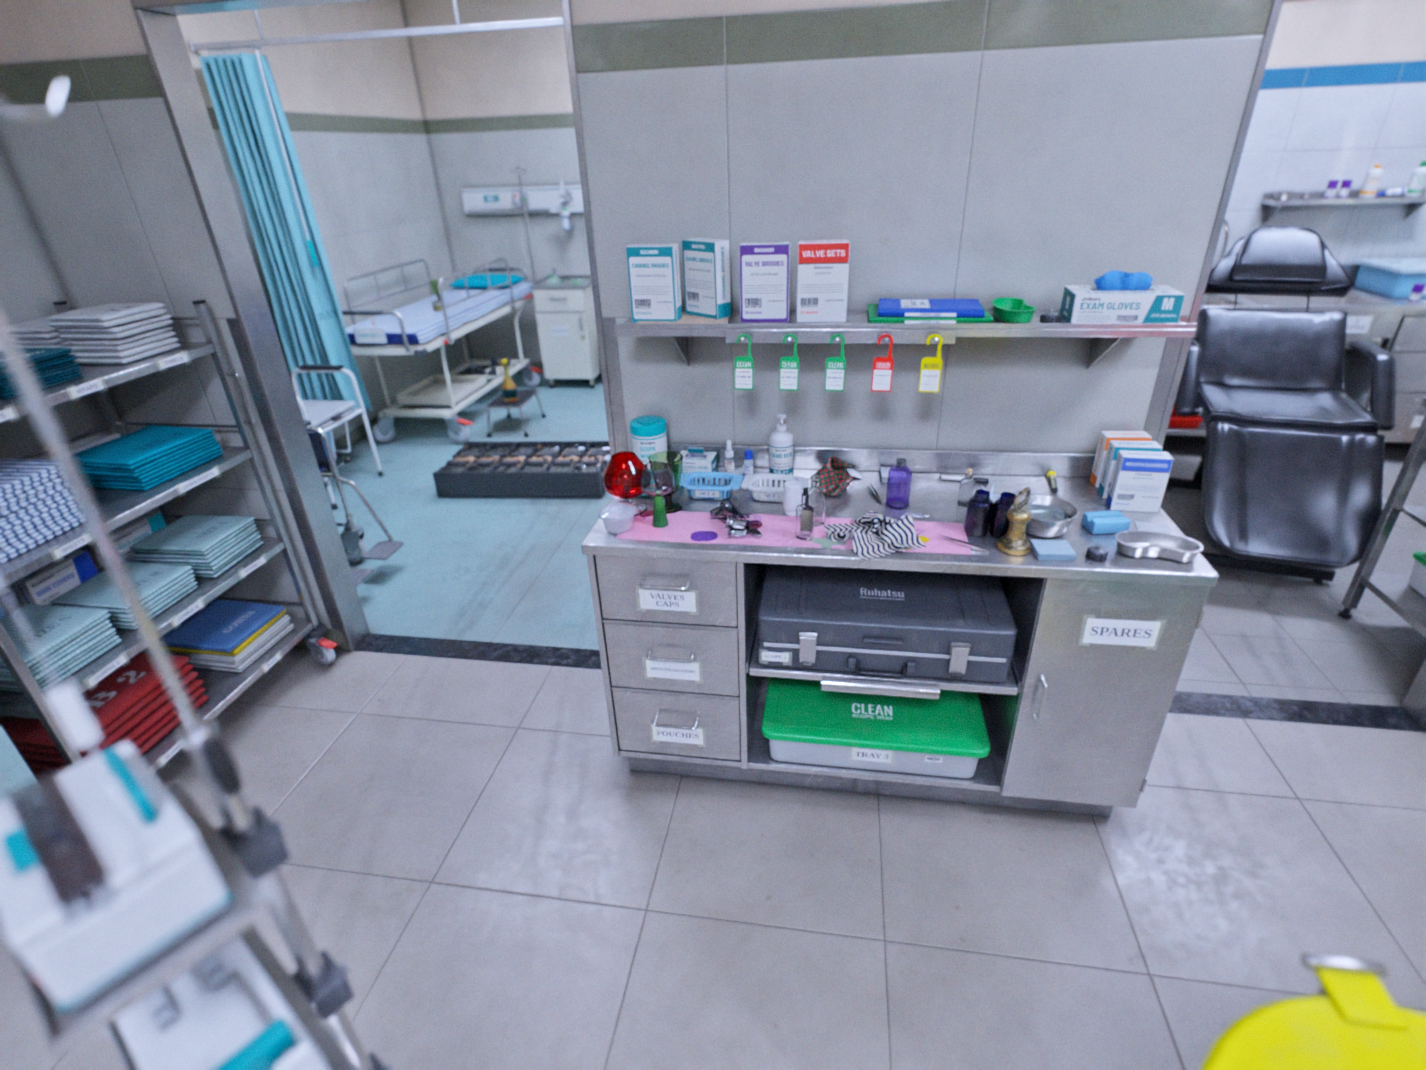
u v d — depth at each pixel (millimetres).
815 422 2166
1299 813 2070
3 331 528
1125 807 2109
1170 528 1813
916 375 2054
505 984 1719
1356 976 816
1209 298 4311
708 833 2079
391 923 1867
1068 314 1771
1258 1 1567
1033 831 2047
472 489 4157
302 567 2752
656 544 1831
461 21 5357
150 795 683
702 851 2026
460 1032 1628
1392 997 1626
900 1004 1649
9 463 1908
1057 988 1668
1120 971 1697
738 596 1872
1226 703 2474
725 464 2185
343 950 1807
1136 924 1796
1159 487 1859
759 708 2358
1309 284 3459
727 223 1945
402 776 2312
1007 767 1981
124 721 2101
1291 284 3483
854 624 1854
